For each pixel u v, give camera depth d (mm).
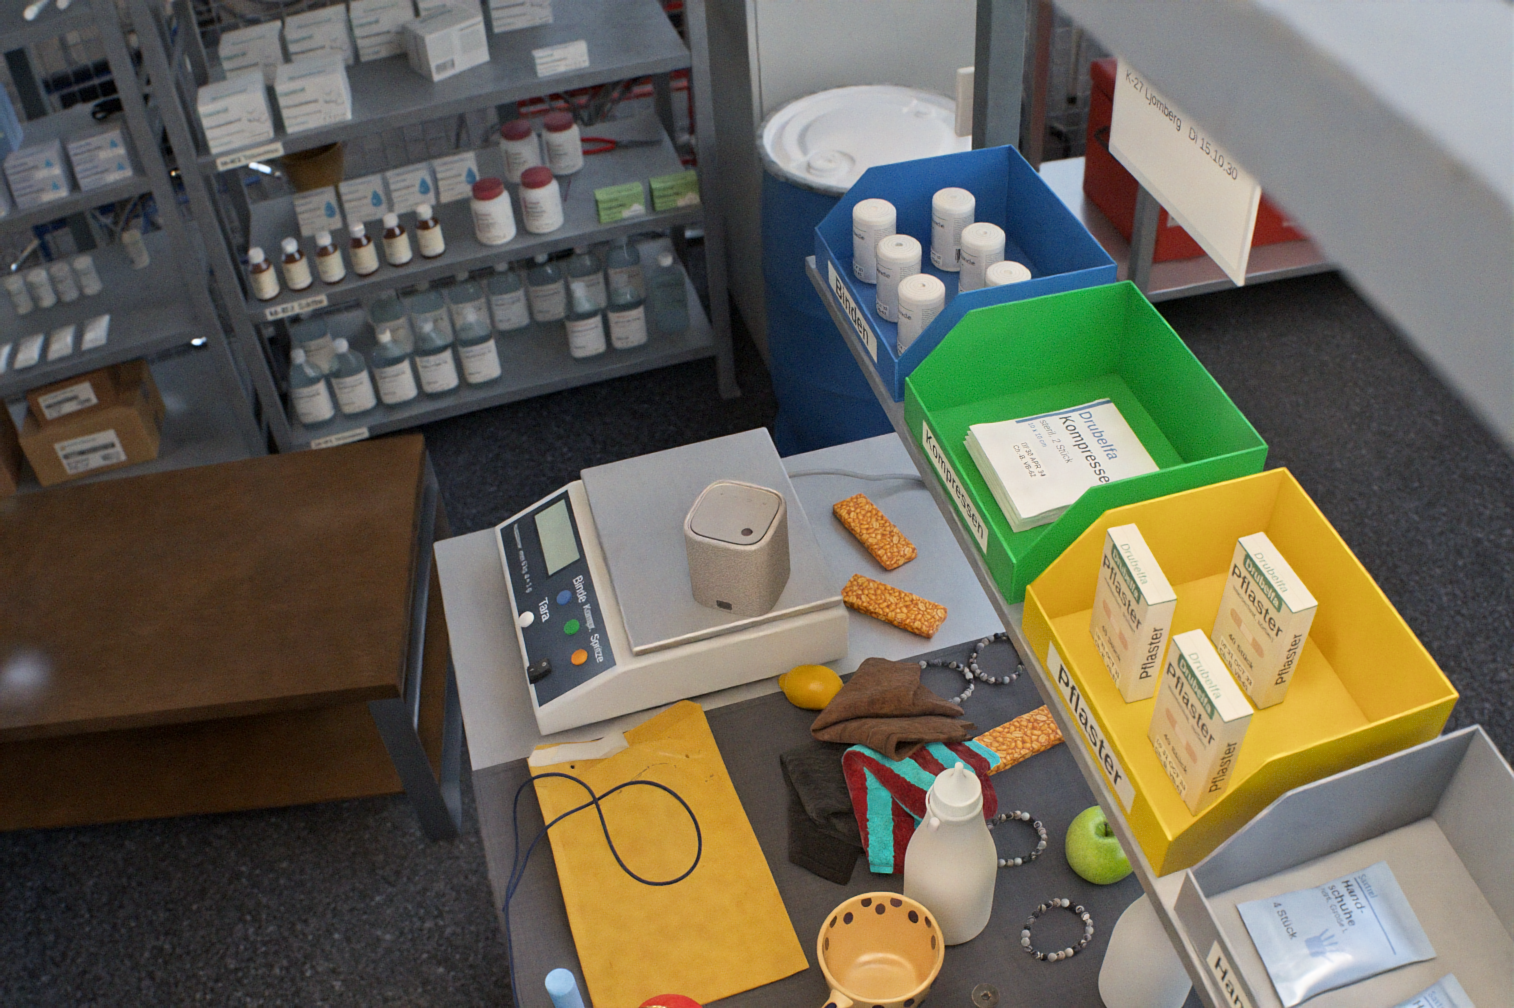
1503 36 283
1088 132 3281
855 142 2528
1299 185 293
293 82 2347
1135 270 3044
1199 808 943
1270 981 861
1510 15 292
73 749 2341
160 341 2604
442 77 2521
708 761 1371
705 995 1225
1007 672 1475
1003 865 1307
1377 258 272
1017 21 1304
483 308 3044
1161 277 3146
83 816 2239
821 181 2450
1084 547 1028
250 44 2497
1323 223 288
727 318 3031
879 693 1356
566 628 1445
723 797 1343
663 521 1500
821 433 2853
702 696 1468
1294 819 863
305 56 2558
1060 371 1265
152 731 2367
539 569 1517
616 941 1254
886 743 1300
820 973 1242
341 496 2356
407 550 2257
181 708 2042
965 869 1169
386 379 2887
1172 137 1025
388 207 2879
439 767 2301
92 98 3227
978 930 1249
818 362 2711
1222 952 840
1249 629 994
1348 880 900
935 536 1619
